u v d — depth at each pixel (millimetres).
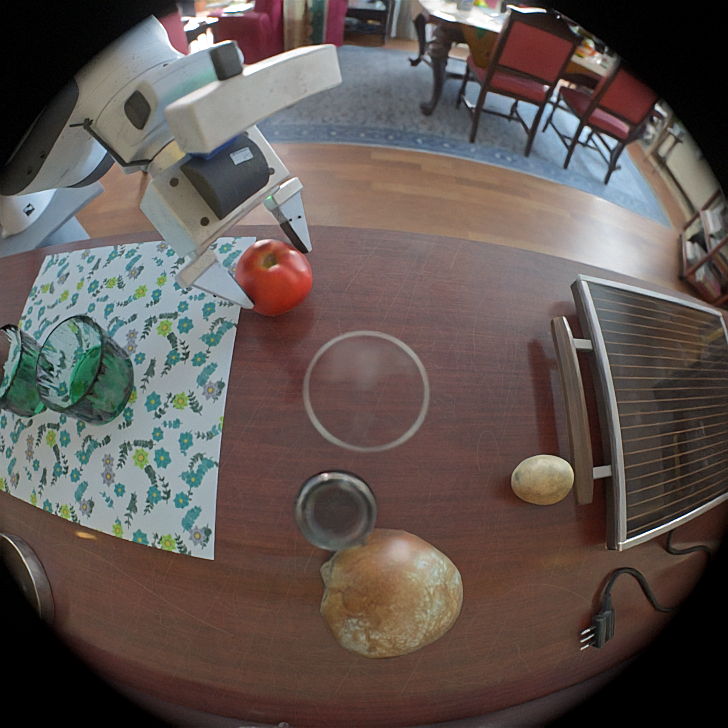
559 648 212
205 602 218
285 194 258
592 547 249
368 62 2249
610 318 296
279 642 212
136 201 1512
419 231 1509
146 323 296
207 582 225
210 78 139
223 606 219
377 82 2077
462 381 299
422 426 283
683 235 1718
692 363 290
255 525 246
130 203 1507
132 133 151
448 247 351
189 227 197
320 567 238
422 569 196
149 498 242
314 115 1828
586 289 303
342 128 1779
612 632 199
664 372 280
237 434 270
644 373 277
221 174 183
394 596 181
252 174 199
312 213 1507
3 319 287
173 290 310
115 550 223
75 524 224
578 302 314
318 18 1755
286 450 269
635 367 278
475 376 301
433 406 290
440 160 1729
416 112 1920
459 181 1671
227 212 205
